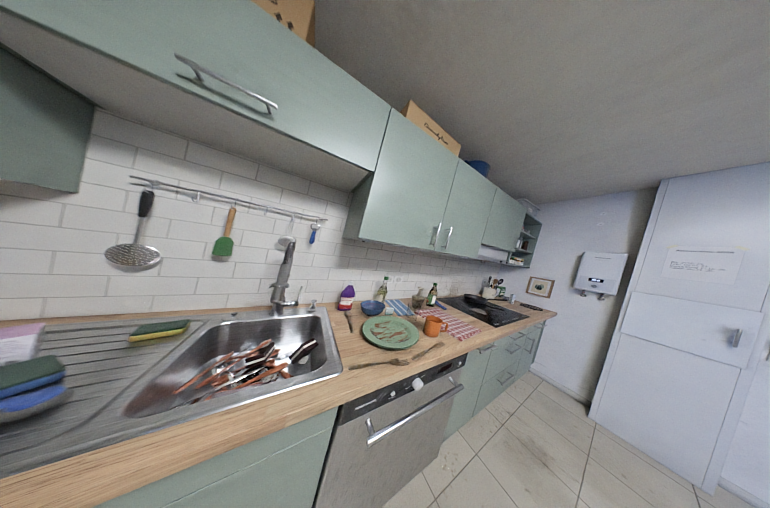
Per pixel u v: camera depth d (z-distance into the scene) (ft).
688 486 2.712
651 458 3.073
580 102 2.294
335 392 1.221
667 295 3.279
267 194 2.265
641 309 3.467
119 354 1.280
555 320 4.917
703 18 1.451
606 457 2.973
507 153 3.534
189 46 1.114
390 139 2.016
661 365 3.182
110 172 1.594
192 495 0.928
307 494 1.343
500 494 2.283
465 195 2.989
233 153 2.022
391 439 1.748
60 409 0.888
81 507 0.642
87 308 1.652
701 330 2.926
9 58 1.065
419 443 2.067
